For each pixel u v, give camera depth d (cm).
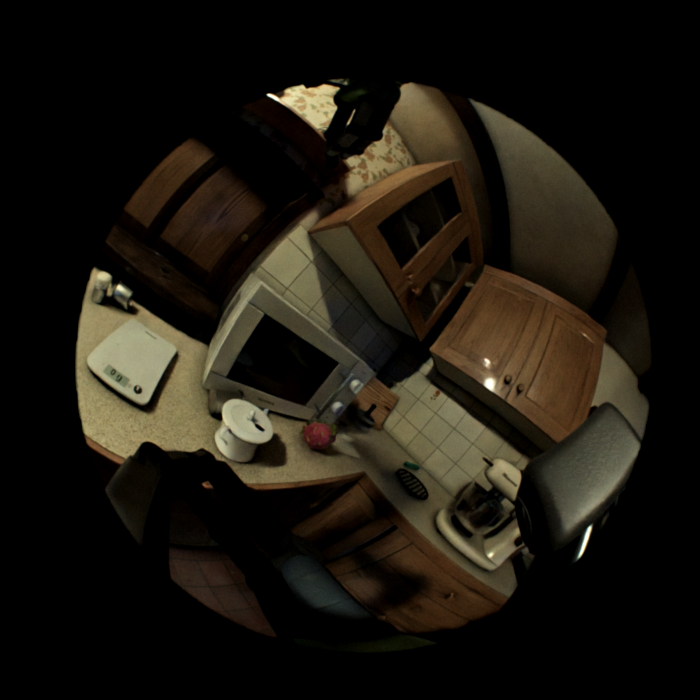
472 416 89.0
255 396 37.2
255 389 36.5
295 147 26.1
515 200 36.3
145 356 15.5
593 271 22.8
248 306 26.9
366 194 44.3
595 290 27.6
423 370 116.8
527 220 40.7
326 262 66.7
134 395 10.0
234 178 27.6
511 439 71.0
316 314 78.0
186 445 16.0
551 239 36.6
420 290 62.1
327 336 41.8
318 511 53.0
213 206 30.8
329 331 87.6
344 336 95.3
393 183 38.9
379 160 44.9
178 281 30.3
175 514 12.5
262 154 22.4
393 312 77.9
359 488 50.5
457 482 77.6
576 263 31.3
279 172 32.2
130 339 12.3
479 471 73.9
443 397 102.9
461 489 74.5
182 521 14.3
